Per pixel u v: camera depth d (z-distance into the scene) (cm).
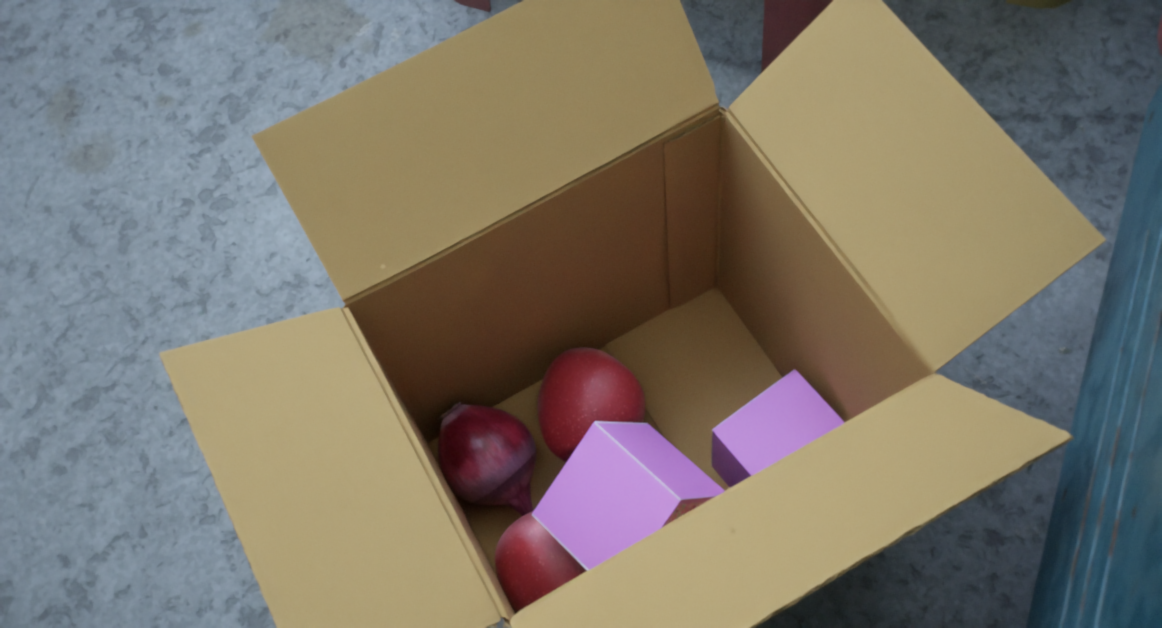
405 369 81.5
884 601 84.6
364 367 68.8
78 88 113.7
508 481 85.0
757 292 87.2
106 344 100.7
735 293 92.6
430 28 112.8
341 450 65.0
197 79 112.8
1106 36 104.2
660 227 83.9
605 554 72.8
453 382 86.8
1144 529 44.8
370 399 67.6
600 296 87.8
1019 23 105.8
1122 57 103.1
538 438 92.0
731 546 58.3
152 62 114.3
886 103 68.8
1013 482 87.5
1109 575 47.8
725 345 93.9
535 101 72.0
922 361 66.1
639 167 75.8
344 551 61.3
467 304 78.7
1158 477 45.1
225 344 67.2
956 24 106.5
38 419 98.2
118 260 104.4
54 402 98.7
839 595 85.1
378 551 61.8
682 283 92.6
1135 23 104.5
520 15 70.9
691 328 94.9
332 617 58.9
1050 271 62.8
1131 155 98.7
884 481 57.6
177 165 108.5
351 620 59.1
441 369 84.2
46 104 113.2
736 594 54.6
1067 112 101.2
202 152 108.9
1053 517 62.5
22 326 102.4
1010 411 58.8
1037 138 100.4
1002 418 58.4
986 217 64.9
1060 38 104.6
